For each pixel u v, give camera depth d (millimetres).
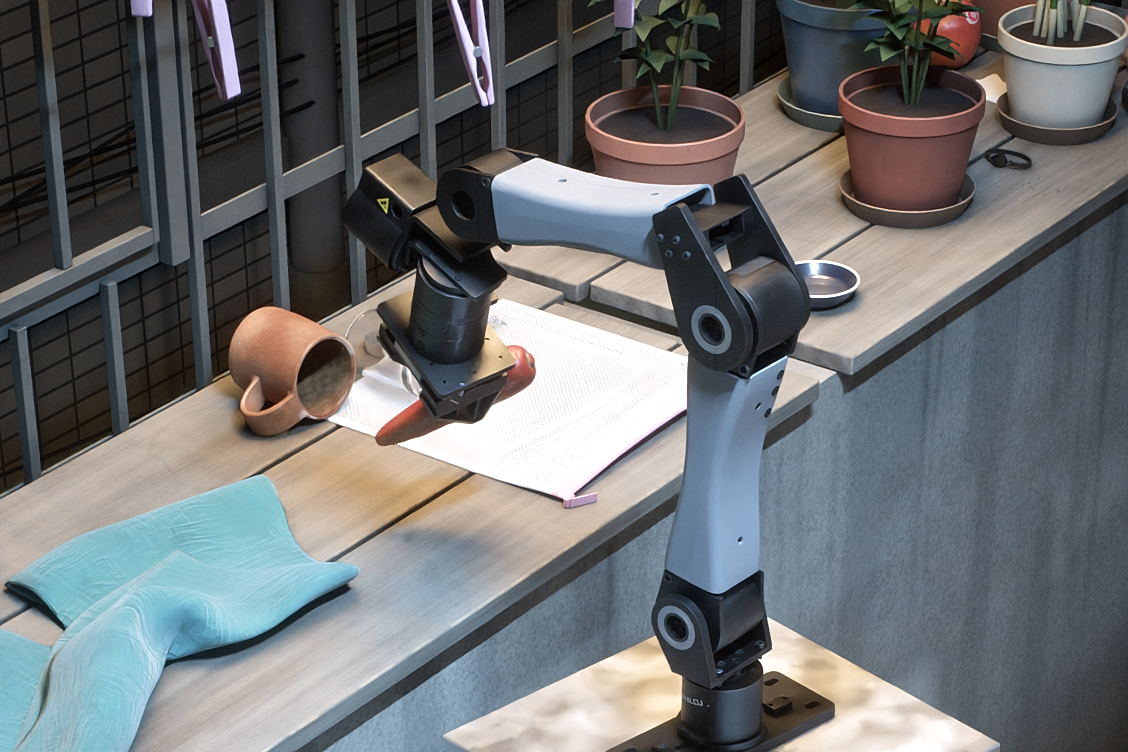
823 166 3484
